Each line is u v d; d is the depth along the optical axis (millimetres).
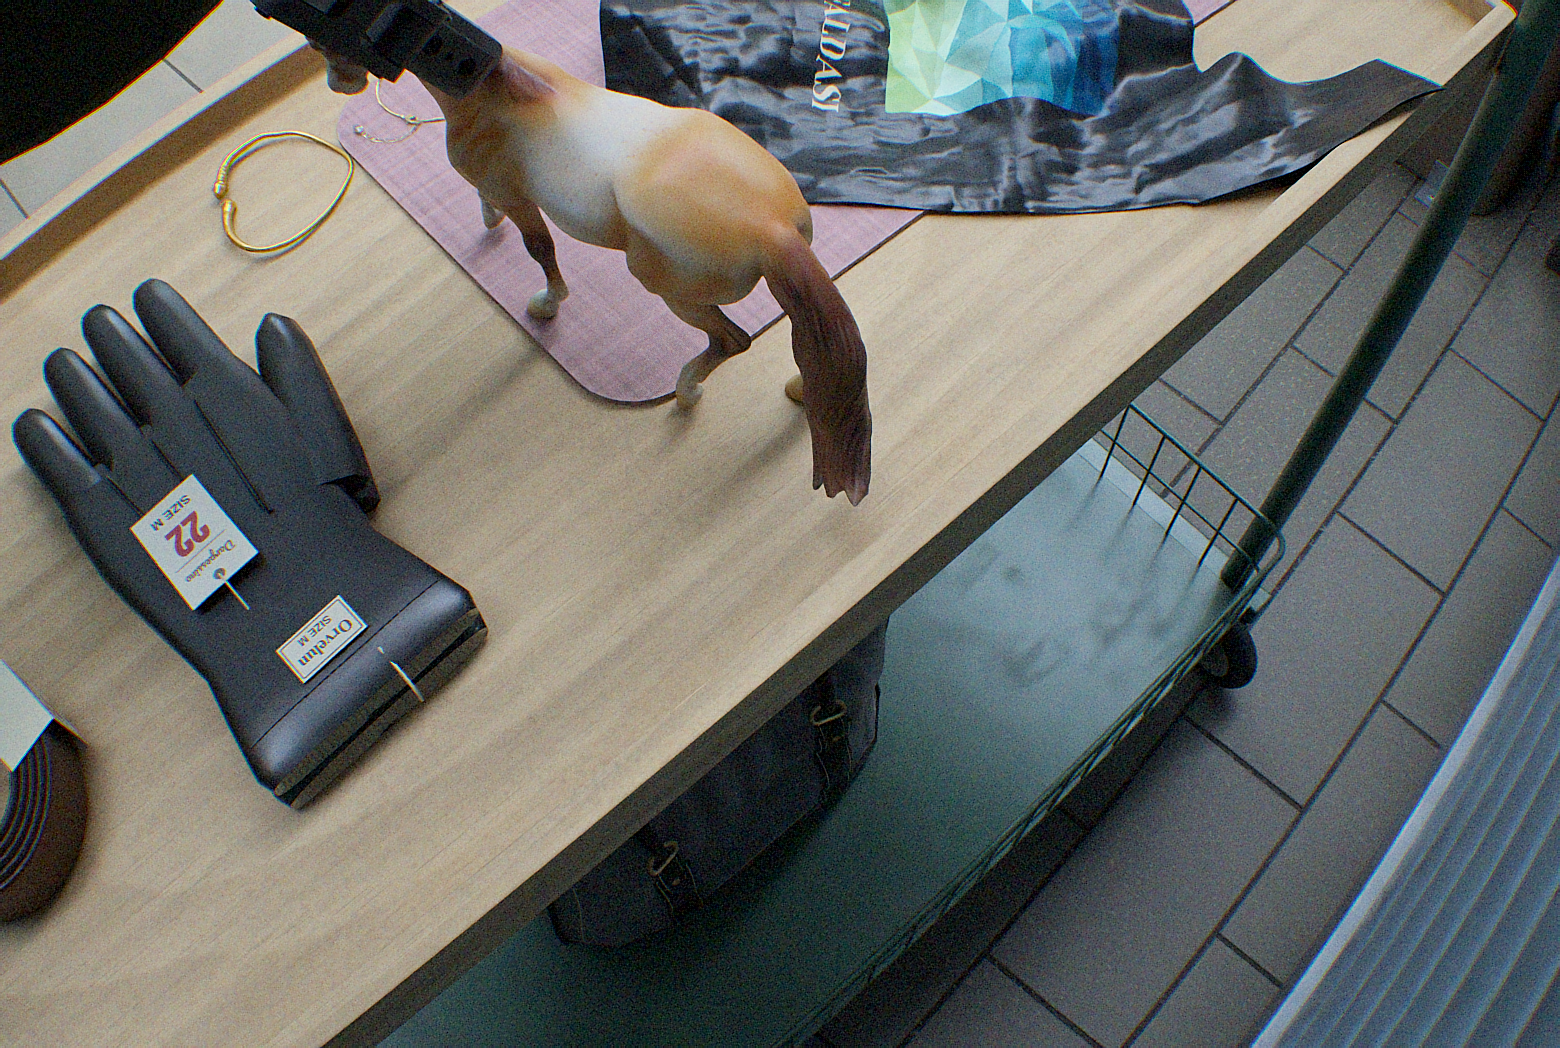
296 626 422
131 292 525
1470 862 880
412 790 425
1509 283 1528
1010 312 518
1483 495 1379
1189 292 496
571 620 455
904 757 1078
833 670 909
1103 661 1118
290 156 560
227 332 514
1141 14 577
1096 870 1190
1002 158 542
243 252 534
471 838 418
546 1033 969
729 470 483
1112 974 1143
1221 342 1471
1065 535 1174
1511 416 1431
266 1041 383
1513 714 1074
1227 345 1469
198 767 427
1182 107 552
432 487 479
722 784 888
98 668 443
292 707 407
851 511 475
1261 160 541
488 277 521
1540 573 1323
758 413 495
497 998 981
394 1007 387
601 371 500
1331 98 574
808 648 432
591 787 405
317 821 419
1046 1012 1128
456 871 413
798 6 565
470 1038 965
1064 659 1119
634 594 460
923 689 1106
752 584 462
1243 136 544
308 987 393
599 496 478
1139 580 1154
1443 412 1432
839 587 437
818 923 1013
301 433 457
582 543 469
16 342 514
